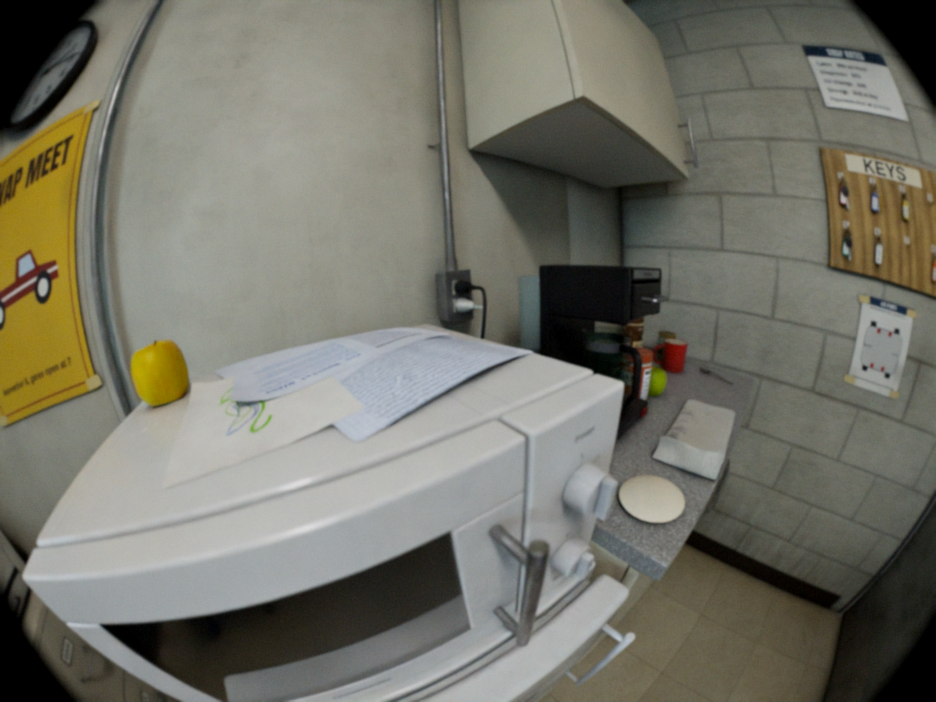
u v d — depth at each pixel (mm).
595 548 351
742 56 319
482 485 150
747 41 260
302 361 290
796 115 300
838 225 340
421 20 392
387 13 344
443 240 619
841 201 298
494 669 192
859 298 343
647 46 422
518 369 259
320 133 404
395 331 368
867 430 343
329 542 104
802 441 569
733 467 811
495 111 480
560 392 212
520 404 199
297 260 459
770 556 629
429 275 622
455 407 196
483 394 214
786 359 608
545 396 212
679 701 341
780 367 631
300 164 406
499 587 197
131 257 257
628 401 498
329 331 528
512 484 165
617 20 333
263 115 326
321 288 499
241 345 432
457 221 626
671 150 542
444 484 134
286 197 412
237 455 138
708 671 400
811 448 536
